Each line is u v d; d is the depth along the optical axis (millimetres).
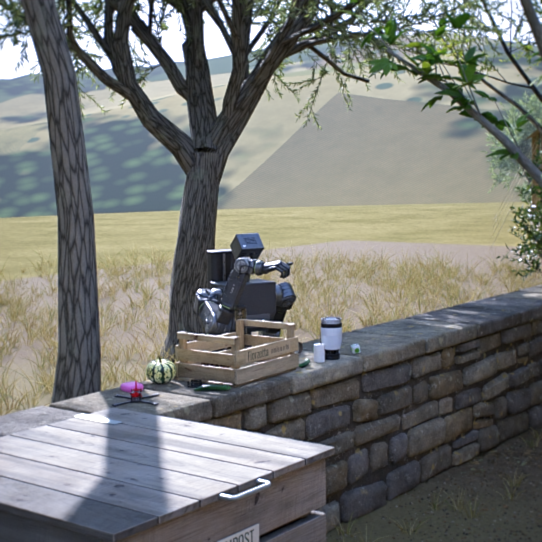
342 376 4469
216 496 2444
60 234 5170
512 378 5894
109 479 2565
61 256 5188
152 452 2802
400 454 4932
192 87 8690
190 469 2640
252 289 4936
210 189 8446
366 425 4727
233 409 3905
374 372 4752
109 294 12437
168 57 8785
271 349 4160
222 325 4559
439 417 5293
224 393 3902
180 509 2346
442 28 5715
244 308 4486
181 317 8414
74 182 5094
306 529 2786
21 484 2535
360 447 4712
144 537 2294
